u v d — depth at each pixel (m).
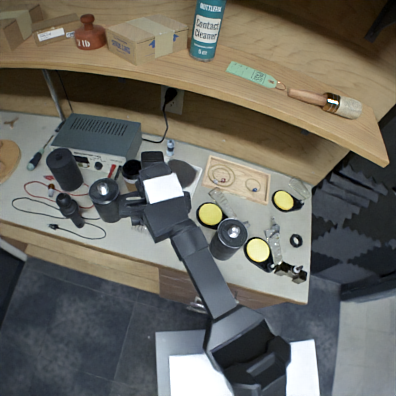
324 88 0.437
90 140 0.604
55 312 1.283
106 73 0.363
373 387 1.418
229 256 0.604
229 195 0.723
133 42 0.316
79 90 0.615
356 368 1.449
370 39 0.317
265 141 0.679
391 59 0.338
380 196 0.716
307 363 0.590
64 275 1.361
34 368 1.158
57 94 0.635
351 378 1.420
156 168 0.337
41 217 0.608
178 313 1.400
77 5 0.369
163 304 1.403
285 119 0.385
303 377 0.576
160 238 0.331
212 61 0.397
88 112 0.701
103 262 0.986
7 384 1.095
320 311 1.543
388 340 1.558
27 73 0.556
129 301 1.378
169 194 0.327
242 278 0.641
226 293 0.321
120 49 0.346
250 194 0.732
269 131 0.639
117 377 1.228
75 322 1.286
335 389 1.380
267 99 0.377
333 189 0.754
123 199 0.441
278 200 0.732
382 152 0.394
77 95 0.635
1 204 0.600
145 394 1.222
